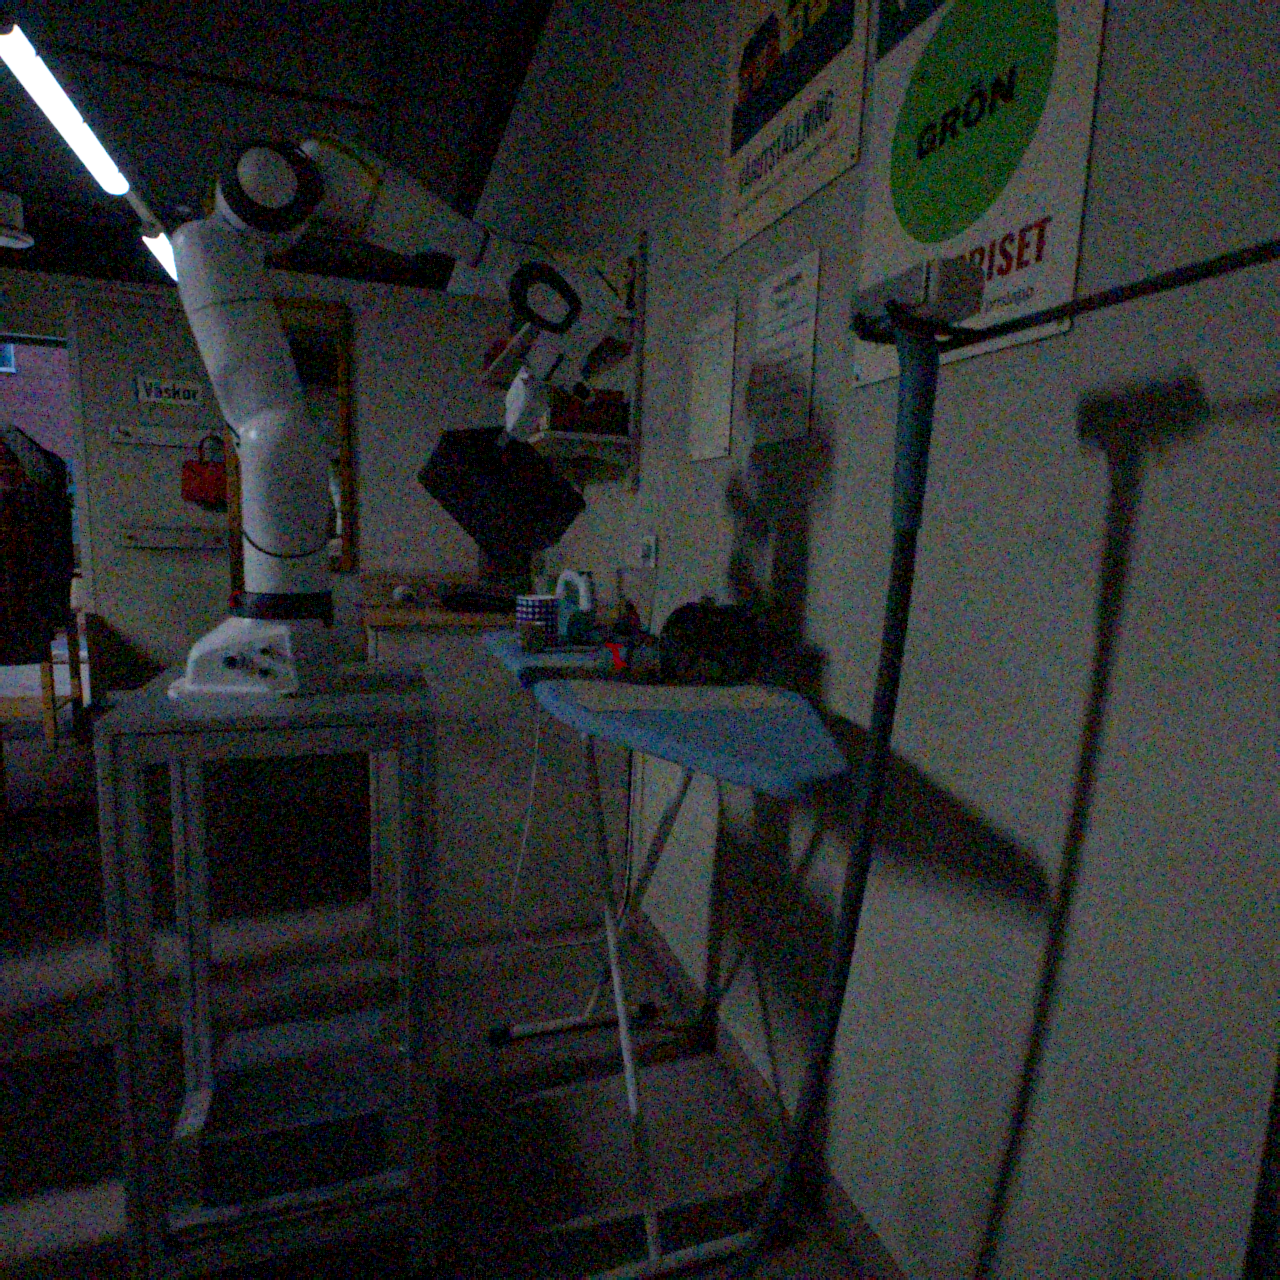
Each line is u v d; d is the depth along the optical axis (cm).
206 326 104.0
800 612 138.0
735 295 160.1
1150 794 77.0
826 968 131.8
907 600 75.8
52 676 371.2
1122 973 80.1
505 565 320.3
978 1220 99.6
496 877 215.8
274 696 109.5
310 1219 113.3
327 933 218.3
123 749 95.5
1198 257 71.8
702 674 134.6
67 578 269.2
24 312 677.8
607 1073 166.5
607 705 108.5
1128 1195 79.8
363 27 394.9
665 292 196.5
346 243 659.0
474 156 510.3
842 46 123.0
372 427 328.1
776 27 142.1
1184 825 73.8
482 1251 124.7
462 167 546.7
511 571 321.7
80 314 393.1
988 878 97.2
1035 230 88.5
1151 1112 77.3
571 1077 164.9
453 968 203.5
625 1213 132.6
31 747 376.4
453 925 213.8
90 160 384.2
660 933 206.3
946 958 104.4
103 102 477.2
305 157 103.8
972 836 99.6
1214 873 71.3
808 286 133.4
